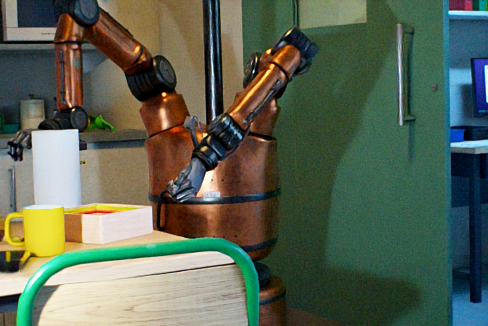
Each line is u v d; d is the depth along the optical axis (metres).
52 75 4.257
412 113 3.028
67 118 2.581
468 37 5.550
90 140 3.731
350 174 3.310
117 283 1.463
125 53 2.760
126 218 2.183
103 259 1.448
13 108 4.174
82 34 2.638
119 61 2.776
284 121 3.622
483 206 5.681
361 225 3.278
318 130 3.447
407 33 2.990
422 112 2.990
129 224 2.192
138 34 4.473
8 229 2.007
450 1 5.210
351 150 3.297
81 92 2.622
